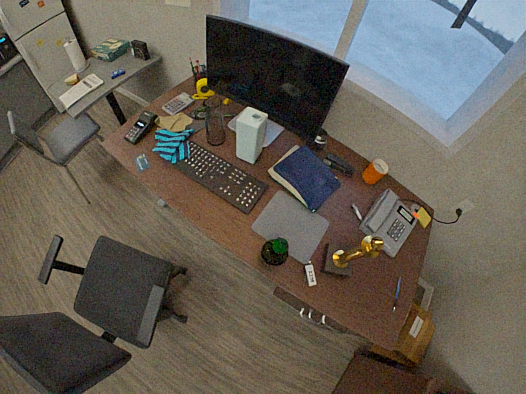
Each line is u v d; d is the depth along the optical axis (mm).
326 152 899
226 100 932
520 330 478
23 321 372
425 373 878
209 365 1067
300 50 515
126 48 1109
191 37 900
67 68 1451
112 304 756
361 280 680
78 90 911
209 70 750
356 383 911
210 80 791
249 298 1283
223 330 1176
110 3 879
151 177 746
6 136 1203
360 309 636
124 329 721
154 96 1616
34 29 859
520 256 622
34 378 224
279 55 561
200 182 750
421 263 732
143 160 772
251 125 637
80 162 1519
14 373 646
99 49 1036
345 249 680
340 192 820
